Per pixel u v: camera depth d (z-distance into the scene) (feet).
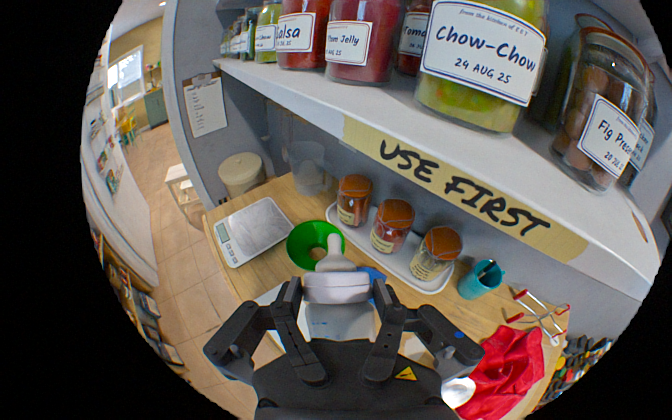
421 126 0.306
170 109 1.518
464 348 0.166
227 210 1.443
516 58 0.227
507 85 0.254
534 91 0.518
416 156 0.253
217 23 1.598
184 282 1.874
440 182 0.243
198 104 1.959
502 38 0.219
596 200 0.188
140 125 5.469
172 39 1.045
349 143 0.331
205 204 2.590
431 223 1.543
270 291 0.961
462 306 1.065
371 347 0.190
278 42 0.582
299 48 0.566
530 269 1.021
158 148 5.192
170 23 0.854
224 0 1.170
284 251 1.295
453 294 1.167
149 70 4.556
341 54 0.436
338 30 0.406
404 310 0.296
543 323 0.719
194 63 1.621
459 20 0.239
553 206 0.167
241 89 2.574
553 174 0.244
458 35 0.252
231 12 1.679
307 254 1.264
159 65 5.324
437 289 1.159
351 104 0.350
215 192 2.791
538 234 0.169
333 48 0.440
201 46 1.583
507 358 0.523
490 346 0.669
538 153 0.317
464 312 1.015
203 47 1.623
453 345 0.179
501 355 0.543
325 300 0.340
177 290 1.556
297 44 0.558
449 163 0.227
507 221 0.195
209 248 3.036
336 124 0.338
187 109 1.808
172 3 0.660
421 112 0.376
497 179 0.203
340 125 0.332
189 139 2.032
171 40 1.037
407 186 1.571
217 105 2.276
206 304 1.812
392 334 0.211
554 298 0.854
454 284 1.249
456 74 0.282
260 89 0.549
